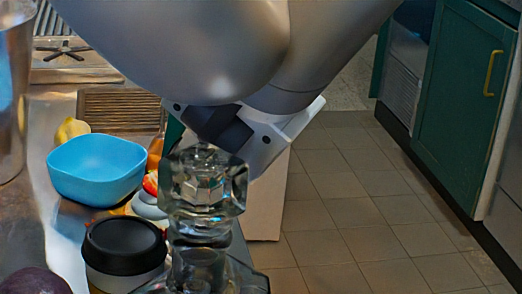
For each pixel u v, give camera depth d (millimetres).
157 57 259
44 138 848
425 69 2593
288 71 371
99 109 933
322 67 368
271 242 2254
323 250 2237
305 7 330
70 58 1104
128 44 251
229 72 274
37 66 1001
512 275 2114
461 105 2337
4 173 728
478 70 2215
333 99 3431
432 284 2105
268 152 446
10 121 707
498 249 2206
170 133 534
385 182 2695
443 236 2367
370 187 2648
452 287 2096
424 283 2108
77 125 815
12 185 737
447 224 2443
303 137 3001
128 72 275
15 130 721
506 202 2123
